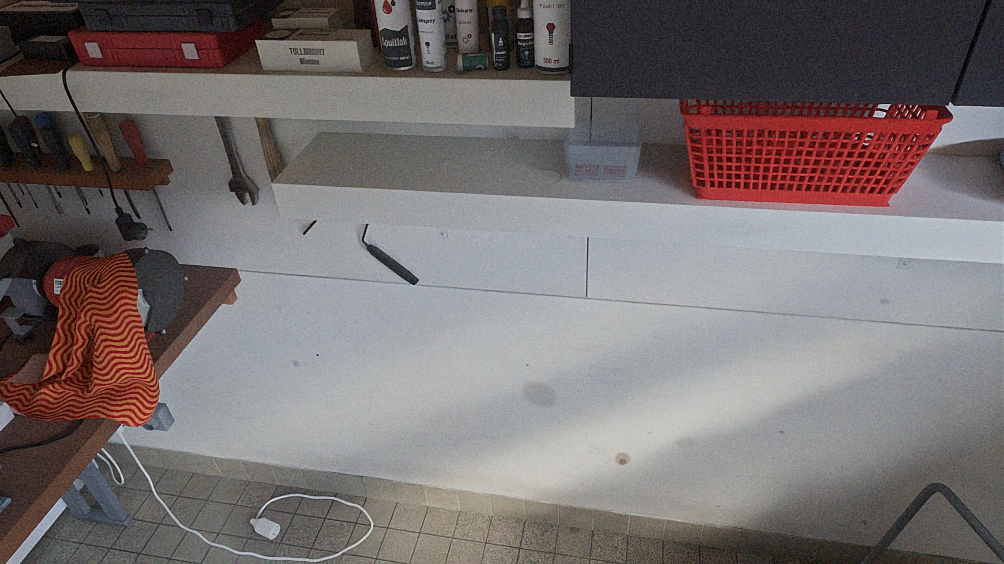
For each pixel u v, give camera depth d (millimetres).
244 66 1122
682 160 1198
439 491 2071
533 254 1467
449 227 1196
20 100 1212
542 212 1139
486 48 1129
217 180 1515
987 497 1640
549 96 1013
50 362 1360
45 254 1413
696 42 848
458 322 1634
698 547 1973
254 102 1120
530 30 1006
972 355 1402
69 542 2100
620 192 1120
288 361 1848
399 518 2105
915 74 821
